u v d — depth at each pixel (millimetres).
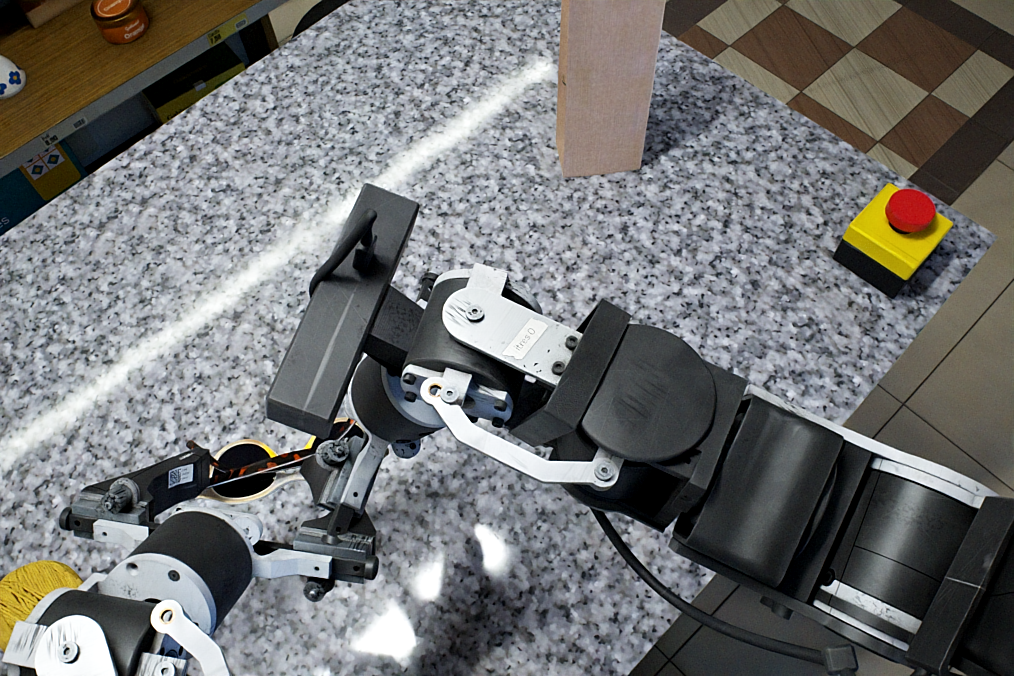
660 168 852
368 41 958
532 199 838
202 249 821
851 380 729
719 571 366
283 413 366
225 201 850
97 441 724
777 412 357
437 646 632
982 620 311
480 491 691
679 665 1272
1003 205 1676
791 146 861
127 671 320
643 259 798
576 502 684
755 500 351
